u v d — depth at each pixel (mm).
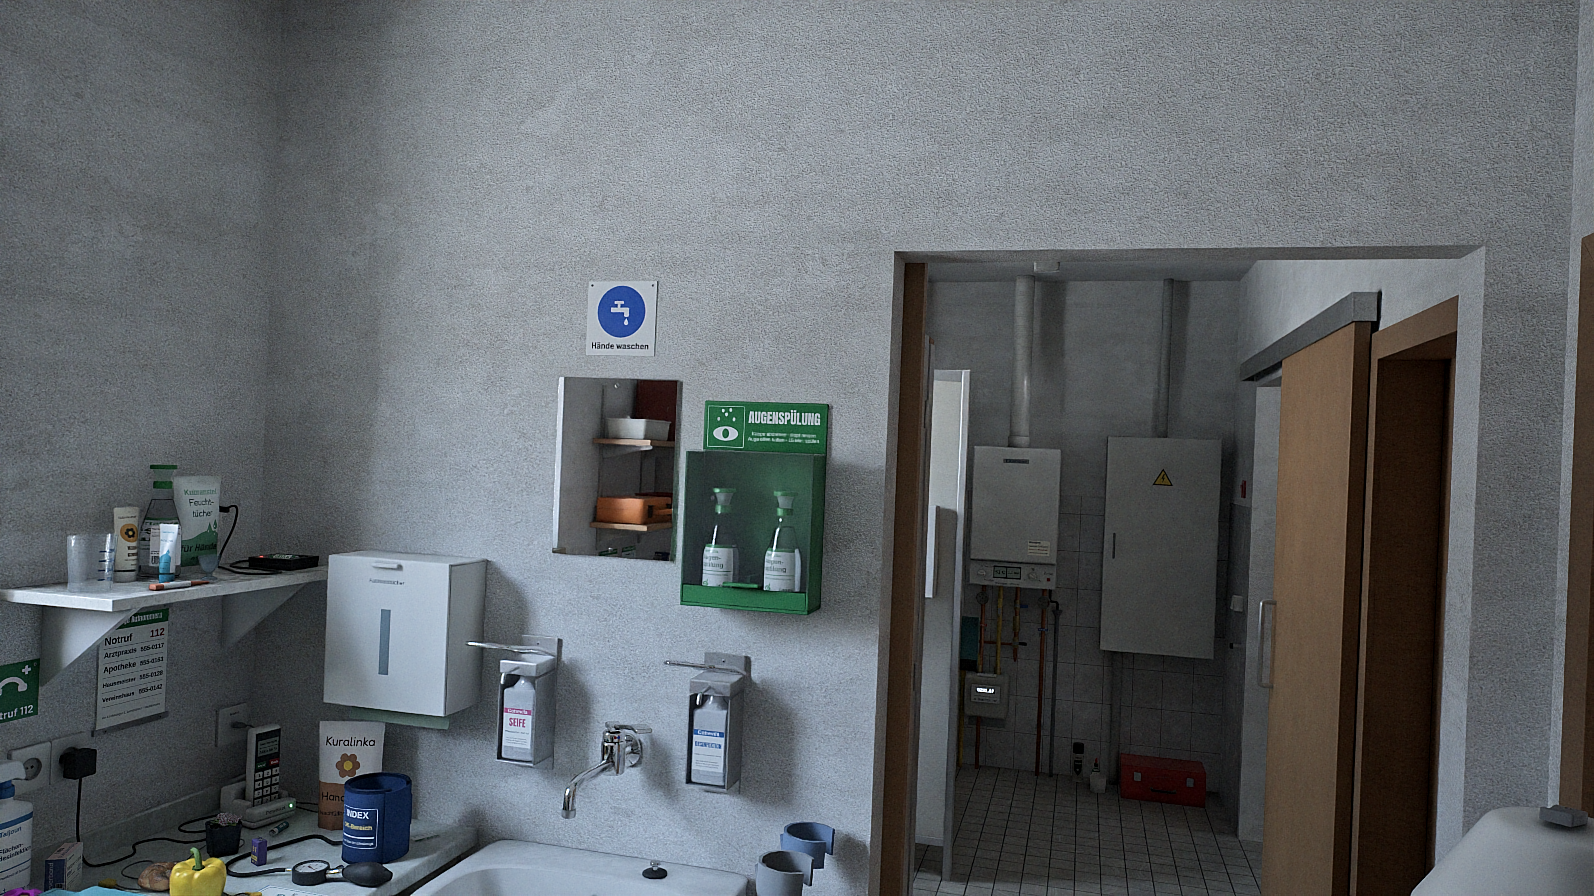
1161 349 5446
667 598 2074
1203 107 1827
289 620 2302
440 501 2208
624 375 2103
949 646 4158
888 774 2096
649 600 2084
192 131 2109
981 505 5427
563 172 2143
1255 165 1804
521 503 2159
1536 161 1696
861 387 1978
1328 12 1777
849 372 1984
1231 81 1816
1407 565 2695
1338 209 1770
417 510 2222
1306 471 3327
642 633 2087
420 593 2063
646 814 2080
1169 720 5482
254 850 1940
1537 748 1686
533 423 2154
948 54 1943
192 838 2055
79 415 1896
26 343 1796
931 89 1950
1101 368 5595
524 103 2167
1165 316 5431
